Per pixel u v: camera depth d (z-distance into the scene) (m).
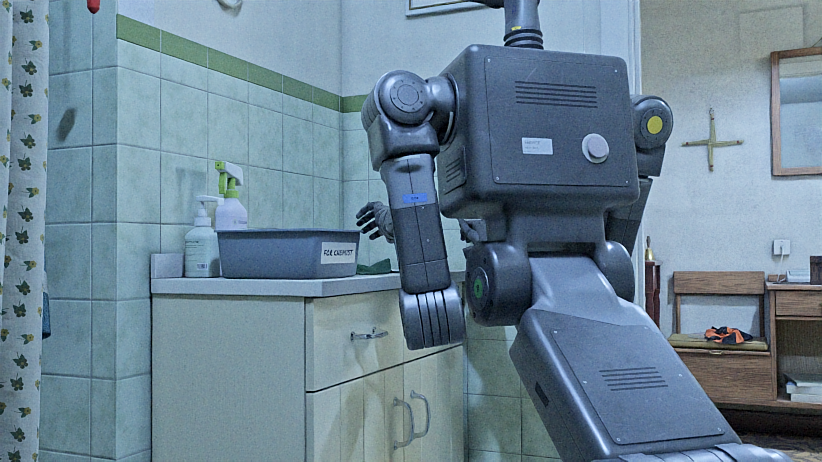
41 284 0.896
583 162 1.179
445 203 1.233
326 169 2.219
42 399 1.555
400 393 1.732
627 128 1.218
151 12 1.589
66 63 1.551
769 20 3.600
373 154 1.197
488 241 1.161
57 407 1.538
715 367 3.323
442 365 1.968
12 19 0.889
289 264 1.431
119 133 1.494
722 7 3.686
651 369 1.019
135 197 1.530
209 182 1.739
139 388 1.530
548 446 2.032
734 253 3.638
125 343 1.498
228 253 1.487
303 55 2.128
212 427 1.483
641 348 1.051
